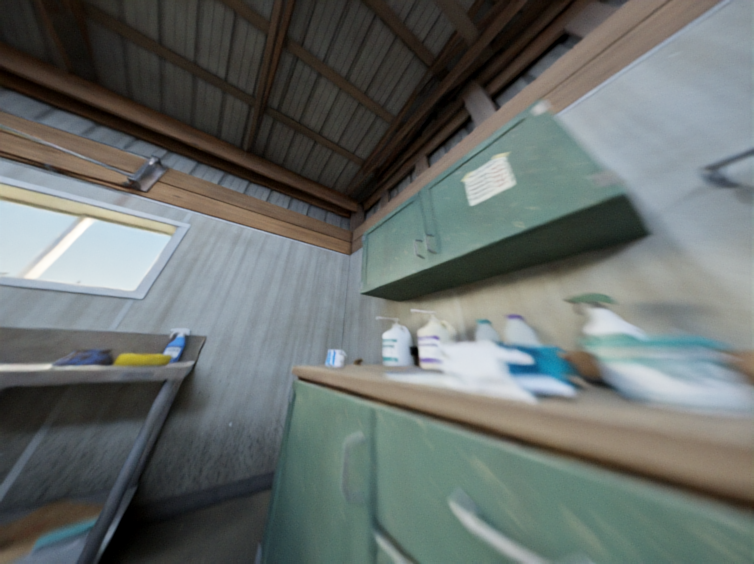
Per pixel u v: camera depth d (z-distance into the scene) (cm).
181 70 188.9
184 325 136.6
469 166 89.1
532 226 59.9
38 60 156.9
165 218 156.0
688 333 52.6
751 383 43.6
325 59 196.8
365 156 273.7
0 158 123.5
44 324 107.0
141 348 120.4
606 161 77.6
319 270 211.6
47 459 92.2
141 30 168.1
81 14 154.7
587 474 21.2
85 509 82.8
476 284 103.3
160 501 102.9
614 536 18.9
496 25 140.7
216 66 189.8
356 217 286.5
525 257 77.6
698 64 66.7
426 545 30.6
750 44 59.7
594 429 21.2
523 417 25.9
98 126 180.1
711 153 58.9
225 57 186.1
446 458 32.3
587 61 96.6
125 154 161.8
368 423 47.5
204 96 205.1
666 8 79.2
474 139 140.3
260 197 236.5
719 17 66.4
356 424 51.5
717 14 67.0
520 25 154.1
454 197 90.2
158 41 173.9
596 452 20.6
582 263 73.5
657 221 62.8
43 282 111.9
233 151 217.9
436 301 119.8
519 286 87.4
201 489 111.4
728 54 62.4
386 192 255.4
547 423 24.0
